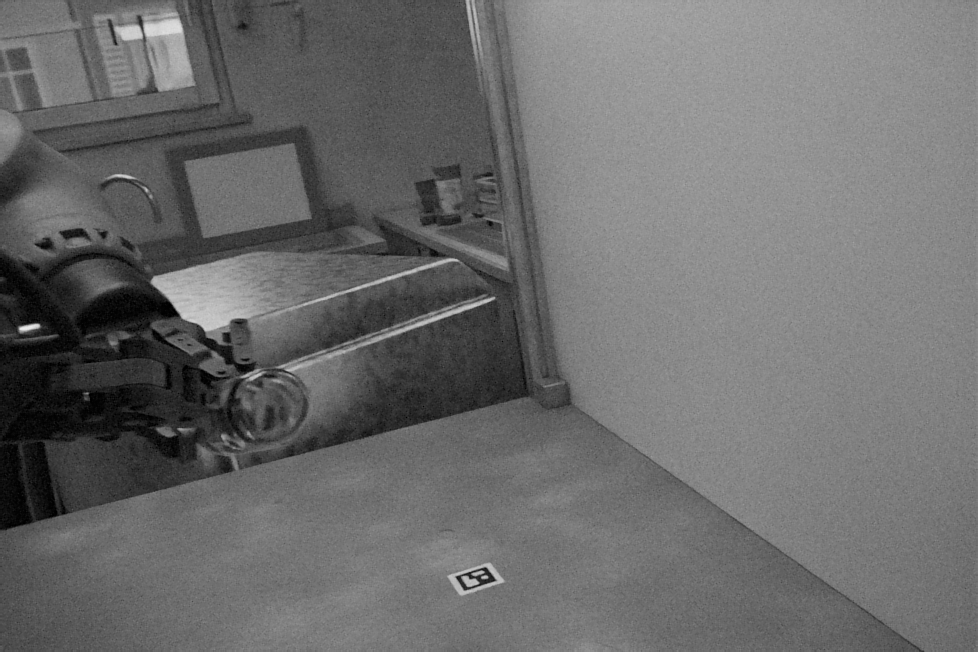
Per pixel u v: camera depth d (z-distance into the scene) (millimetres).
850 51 653
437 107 3298
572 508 1059
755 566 883
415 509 1125
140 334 582
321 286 1631
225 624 939
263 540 1112
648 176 987
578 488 1108
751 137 790
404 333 1636
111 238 628
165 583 1047
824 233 725
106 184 2823
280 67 3125
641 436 1166
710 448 993
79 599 1045
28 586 1099
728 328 898
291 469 1323
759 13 742
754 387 877
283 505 1204
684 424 1040
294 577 1010
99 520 1259
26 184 641
